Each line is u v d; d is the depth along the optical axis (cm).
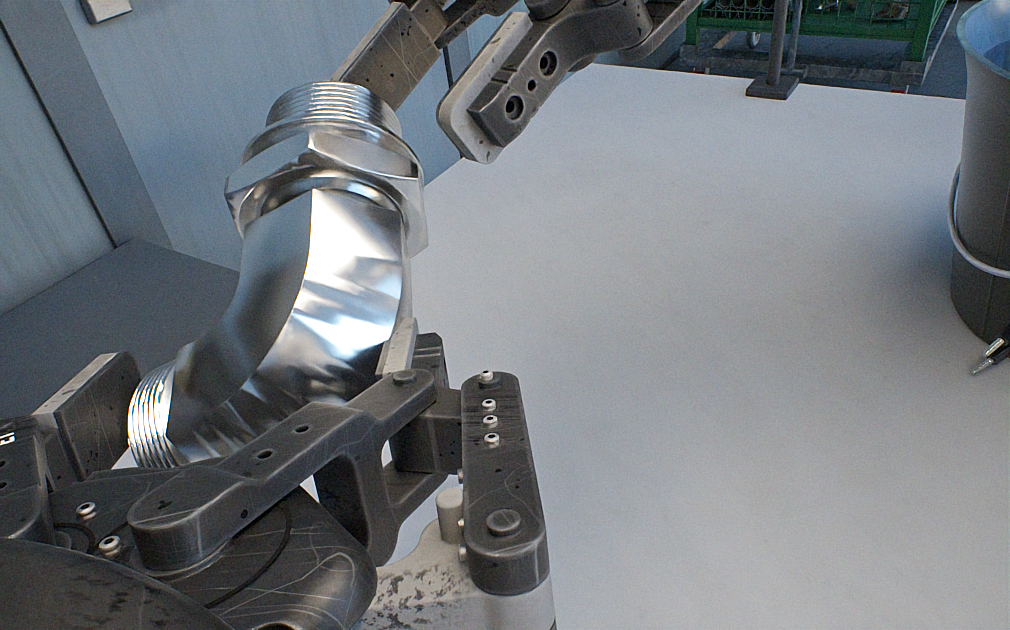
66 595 7.3
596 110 111.2
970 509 50.7
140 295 115.0
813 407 59.6
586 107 112.6
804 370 63.1
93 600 7.4
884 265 73.3
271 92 150.6
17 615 6.9
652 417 60.8
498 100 19.4
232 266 153.3
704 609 47.2
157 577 10.6
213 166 143.4
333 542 11.1
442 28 25.4
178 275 118.5
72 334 108.7
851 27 235.6
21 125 112.6
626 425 60.4
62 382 99.9
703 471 55.9
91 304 114.6
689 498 54.1
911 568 47.8
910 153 90.2
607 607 48.1
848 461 55.1
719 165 93.3
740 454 56.7
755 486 54.2
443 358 18.8
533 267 80.1
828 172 88.8
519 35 20.0
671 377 64.2
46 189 118.0
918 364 62.1
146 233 133.4
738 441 57.8
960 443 55.2
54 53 112.9
